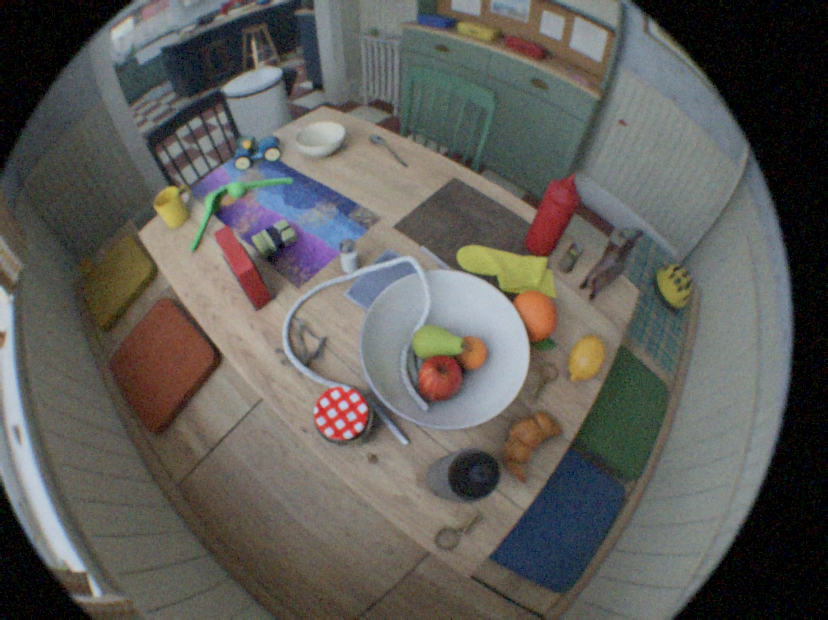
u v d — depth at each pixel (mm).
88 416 676
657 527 546
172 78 2689
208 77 2807
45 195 963
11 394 343
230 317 691
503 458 560
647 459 749
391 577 700
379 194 838
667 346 950
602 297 702
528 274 715
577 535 672
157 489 762
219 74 2635
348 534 754
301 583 687
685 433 709
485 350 587
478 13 1267
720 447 476
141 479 722
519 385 523
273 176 886
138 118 2857
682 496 530
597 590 562
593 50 1005
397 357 620
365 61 2005
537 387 607
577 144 1348
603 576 598
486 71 1370
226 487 799
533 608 622
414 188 847
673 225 1418
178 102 2848
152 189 1653
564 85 1132
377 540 747
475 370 613
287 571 702
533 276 711
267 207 828
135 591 325
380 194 838
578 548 656
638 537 596
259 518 766
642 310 1016
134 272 1075
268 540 740
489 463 360
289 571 702
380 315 613
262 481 812
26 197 790
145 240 809
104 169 1269
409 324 644
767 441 231
